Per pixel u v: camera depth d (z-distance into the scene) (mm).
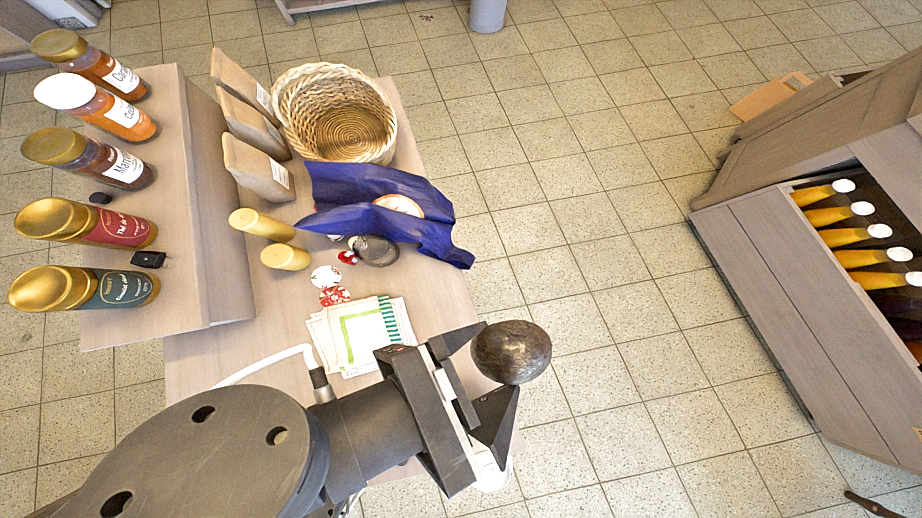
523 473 1125
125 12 1837
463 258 577
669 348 1248
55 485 1128
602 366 1230
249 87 590
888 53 1689
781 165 1042
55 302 336
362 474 149
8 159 1542
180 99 552
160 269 457
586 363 1234
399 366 173
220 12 1829
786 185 973
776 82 1384
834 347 966
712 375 1217
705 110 1589
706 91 1625
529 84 1650
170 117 538
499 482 356
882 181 818
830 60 1678
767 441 1148
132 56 1735
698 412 1179
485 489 352
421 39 1751
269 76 1683
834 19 1766
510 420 210
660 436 1156
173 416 101
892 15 1771
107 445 1165
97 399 1212
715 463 1129
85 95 420
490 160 1514
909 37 1721
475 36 1754
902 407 855
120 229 420
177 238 471
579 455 1140
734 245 1176
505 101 1618
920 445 845
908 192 781
